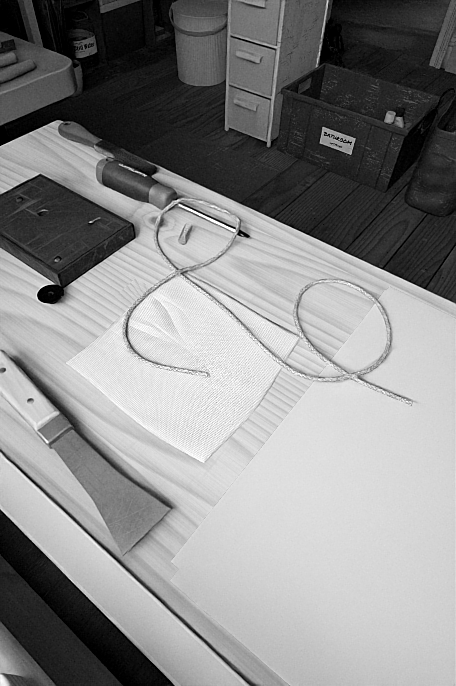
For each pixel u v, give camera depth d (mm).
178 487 326
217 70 2519
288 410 368
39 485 325
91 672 258
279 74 1927
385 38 3102
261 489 324
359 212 1845
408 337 416
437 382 385
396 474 333
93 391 375
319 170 2036
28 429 352
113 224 483
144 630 267
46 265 440
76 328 417
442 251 1703
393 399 374
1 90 720
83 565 288
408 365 396
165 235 504
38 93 764
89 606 275
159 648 261
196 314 430
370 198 1909
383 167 1866
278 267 475
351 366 394
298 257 486
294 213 1831
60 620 273
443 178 1716
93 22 2557
